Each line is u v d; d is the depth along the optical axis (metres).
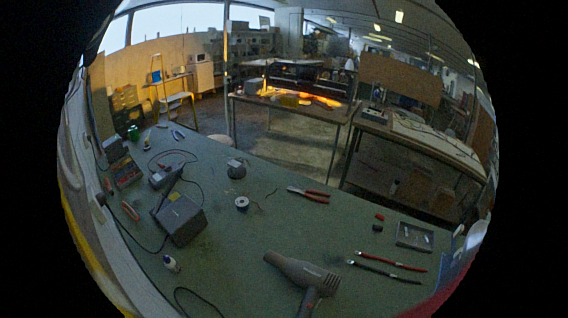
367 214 0.671
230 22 4.630
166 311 0.253
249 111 3.850
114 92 2.796
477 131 2.187
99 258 0.104
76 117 0.413
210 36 4.701
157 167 0.863
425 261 0.444
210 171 0.863
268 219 0.656
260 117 3.593
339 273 0.476
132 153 0.960
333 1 4.258
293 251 0.550
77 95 0.466
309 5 5.402
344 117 1.656
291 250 0.553
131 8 1.971
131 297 0.147
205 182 0.798
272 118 3.568
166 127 1.236
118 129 2.903
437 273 0.374
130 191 0.696
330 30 8.107
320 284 0.396
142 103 3.390
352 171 2.023
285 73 1.934
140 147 1.021
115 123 2.788
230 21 4.610
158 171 0.782
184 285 0.410
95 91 1.511
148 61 3.402
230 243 0.562
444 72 11.248
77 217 0.098
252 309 0.380
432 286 0.335
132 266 0.335
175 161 0.915
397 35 7.134
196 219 0.548
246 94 2.136
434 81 2.598
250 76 6.525
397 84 3.178
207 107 4.079
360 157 2.264
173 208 0.544
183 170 0.837
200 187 0.763
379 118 1.482
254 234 0.599
